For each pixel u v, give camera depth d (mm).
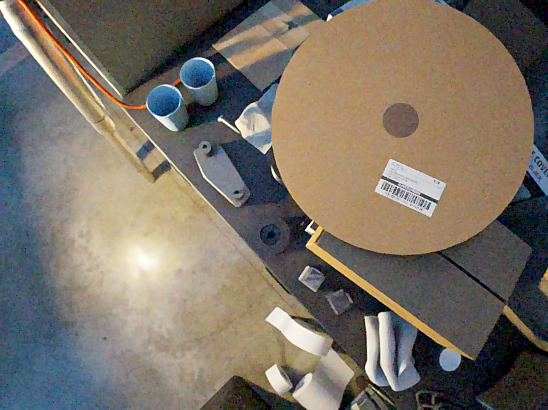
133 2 621
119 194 1765
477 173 466
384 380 632
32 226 1729
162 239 1715
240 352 1600
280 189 763
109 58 690
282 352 1600
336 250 518
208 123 797
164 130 794
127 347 1602
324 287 718
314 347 1395
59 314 1632
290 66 536
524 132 448
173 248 1705
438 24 478
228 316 1636
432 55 481
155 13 688
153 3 662
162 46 789
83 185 1777
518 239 520
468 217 468
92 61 659
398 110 494
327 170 520
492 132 460
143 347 1603
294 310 1641
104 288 1663
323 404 1418
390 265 513
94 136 1836
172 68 829
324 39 522
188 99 811
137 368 1581
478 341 487
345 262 515
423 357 685
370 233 503
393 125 496
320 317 705
